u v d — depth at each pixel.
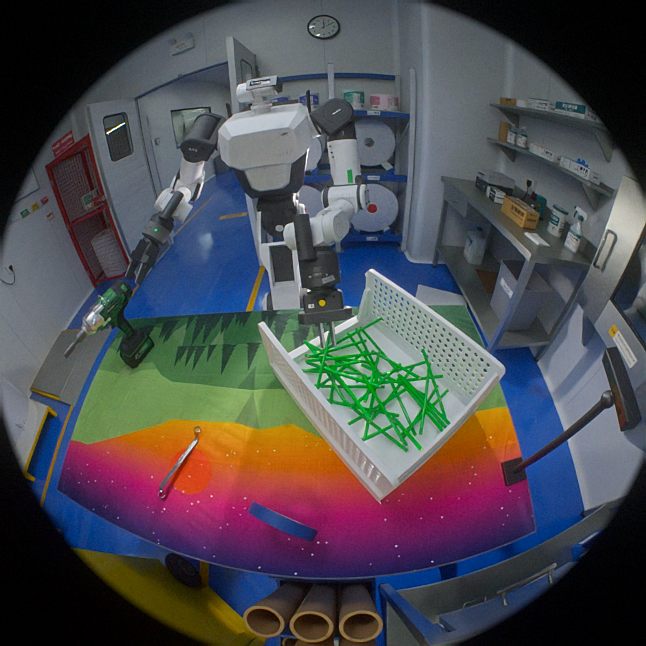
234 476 0.486
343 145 0.645
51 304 1.747
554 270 1.288
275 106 0.618
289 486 0.475
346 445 0.452
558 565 0.458
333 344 0.616
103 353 1.722
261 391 0.640
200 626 0.388
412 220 2.209
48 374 1.472
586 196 0.832
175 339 0.774
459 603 0.486
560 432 1.108
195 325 0.814
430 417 0.534
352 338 0.703
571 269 1.114
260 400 0.622
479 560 0.731
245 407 0.609
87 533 0.700
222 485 0.469
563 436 0.296
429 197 1.924
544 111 0.727
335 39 1.349
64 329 1.973
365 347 0.702
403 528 0.398
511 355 1.567
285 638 0.429
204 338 0.772
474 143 1.525
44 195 1.347
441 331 0.541
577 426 0.265
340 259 2.419
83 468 0.429
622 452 0.601
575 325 1.119
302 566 0.351
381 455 0.507
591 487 0.743
